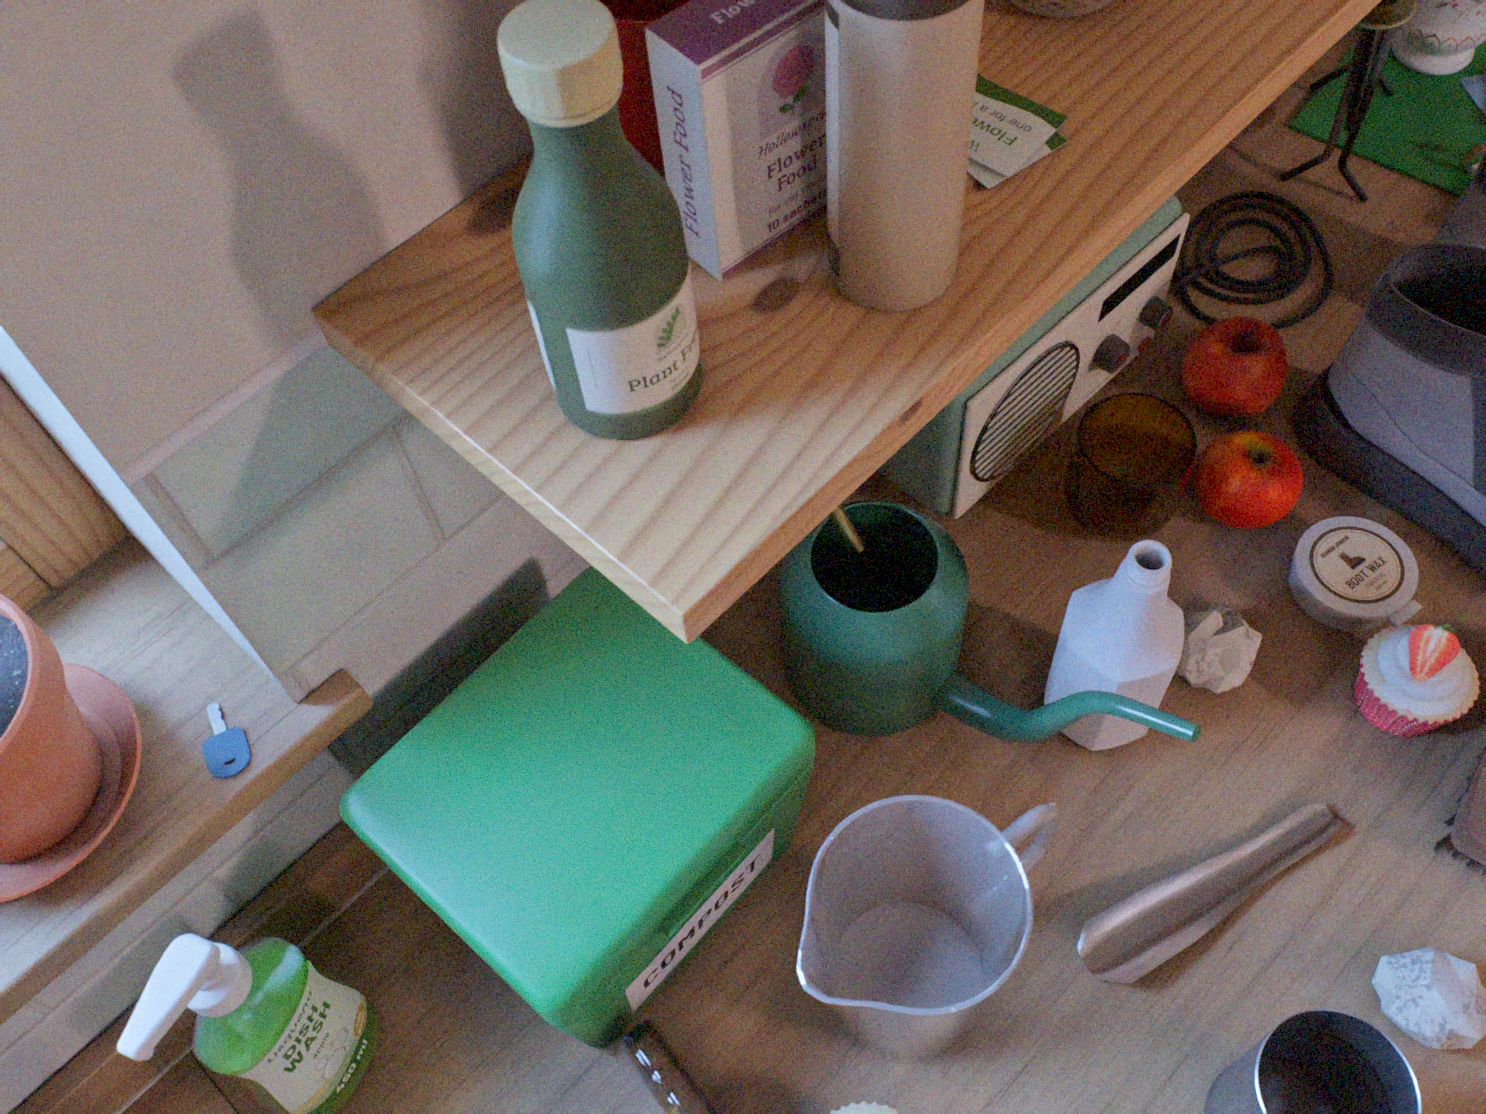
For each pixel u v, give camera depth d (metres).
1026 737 0.811
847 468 0.501
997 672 0.895
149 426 0.534
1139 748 0.861
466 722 0.722
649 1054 0.716
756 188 0.526
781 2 0.476
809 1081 0.769
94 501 0.742
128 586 0.757
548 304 0.455
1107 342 0.929
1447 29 1.117
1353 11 0.625
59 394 0.494
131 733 0.689
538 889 0.671
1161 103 0.589
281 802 0.756
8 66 0.413
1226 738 0.860
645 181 0.435
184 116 0.466
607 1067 0.780
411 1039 0.796
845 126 0.470
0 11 0.402
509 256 0.566
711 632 0.925
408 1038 0.796
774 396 0.518
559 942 0.657
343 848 0.802
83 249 0.467
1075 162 0.573
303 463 0.610
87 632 0.743
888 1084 0.765
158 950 0.753
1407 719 0.822
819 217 0.566
